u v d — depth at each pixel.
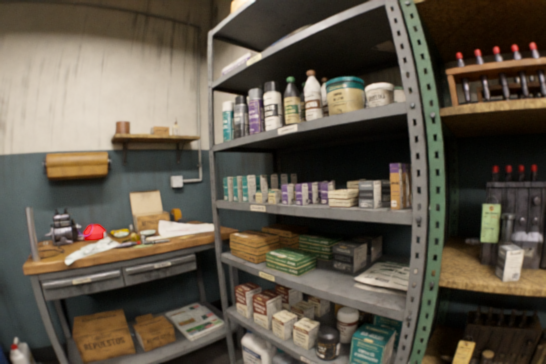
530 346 0.341
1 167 0.961
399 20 0.490
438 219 0.486
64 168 1.167
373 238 0.976
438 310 0.810
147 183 1.680
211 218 2.049
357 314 0.881
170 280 1.781
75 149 1.318
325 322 1.054
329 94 0.718
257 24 1.119
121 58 1.486
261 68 1.030
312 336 0.875
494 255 0.471
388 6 0.501
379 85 0.593
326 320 1.071
